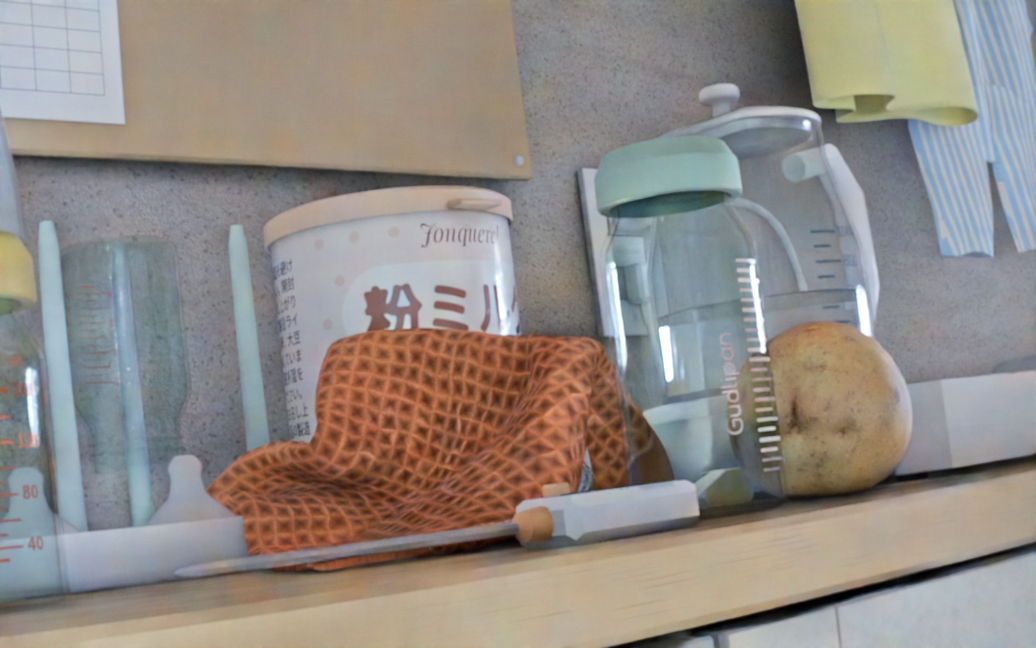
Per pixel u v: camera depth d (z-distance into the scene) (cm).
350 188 96.9
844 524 51.7
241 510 60.4
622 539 49.2
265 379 90.5
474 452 62.2
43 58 81.0
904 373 134.2
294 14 93.1
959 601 57.1
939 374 138.0
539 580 42.2
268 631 36.3
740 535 48.0
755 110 86.4
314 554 43.1
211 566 40.8
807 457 61.6
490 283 79.4
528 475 55.4
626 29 116.8
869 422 60.6
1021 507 59.6
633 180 59.5
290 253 79.3
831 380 60.8
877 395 60.7
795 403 62.0
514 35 108.7
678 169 59.1
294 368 79.3
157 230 87.1
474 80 102.2
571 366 59.8
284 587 42.9
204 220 89.4
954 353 140.2
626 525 49.6
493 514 53.7
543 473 55.5
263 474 64.5
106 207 85.2
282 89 91.6
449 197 78.1
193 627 34.9
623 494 50.0
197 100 87.5
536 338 62.2
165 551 57.8
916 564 54.2
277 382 91.0
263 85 90.7
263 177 92.6
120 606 41.5
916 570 54.5
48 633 32.8
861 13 119.0
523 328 104.8
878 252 134.4
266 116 90.5
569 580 42.9
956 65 127.0
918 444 72.3
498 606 41.1
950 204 132.8
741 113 86.4
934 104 125.7
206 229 89.4
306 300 78.4
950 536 55.9
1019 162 141.8
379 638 38.4
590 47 113.8
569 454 56.6
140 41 85.5
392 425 63.7
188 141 86.6
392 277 76.9
